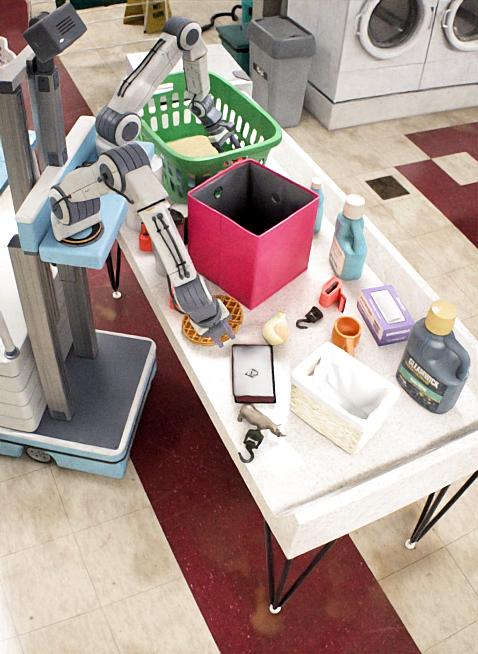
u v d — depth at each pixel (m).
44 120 1.654
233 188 2.050
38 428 2.356
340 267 2.047
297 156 2.419
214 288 2.028
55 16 1.438
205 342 1.835
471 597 2.207
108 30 5.251
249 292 1.927
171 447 2.596
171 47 1.812
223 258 1.930
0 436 2.370
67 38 1.463
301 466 1.625
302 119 4.334
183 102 2.501
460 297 3.252
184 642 2.075
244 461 1.620
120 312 3.068
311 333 1.924
